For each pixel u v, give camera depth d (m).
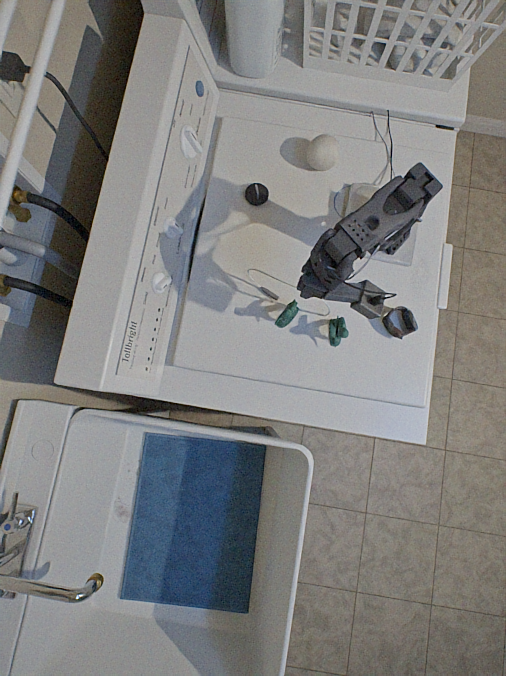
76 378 0.606
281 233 0.803
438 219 0.817
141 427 1.127
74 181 0.874
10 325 0.736
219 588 1.059
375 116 0.907
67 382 0.604
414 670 1.535
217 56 0.875
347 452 1.652
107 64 0.932
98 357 0.611
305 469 0.826
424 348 0.775
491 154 1.878
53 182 0.795
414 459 1.655
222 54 0.884
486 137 1.891
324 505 1.618
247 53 0.808
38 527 0.777
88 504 0.943
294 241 0.801
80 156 0.881
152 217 0.679
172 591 1.055
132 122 0.673
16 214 0.763
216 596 1.056
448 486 1.643
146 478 1.096
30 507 0.769
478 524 1.623
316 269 0.554
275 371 0.761
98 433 0.935
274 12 0.728
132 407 1.608
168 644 0.966
